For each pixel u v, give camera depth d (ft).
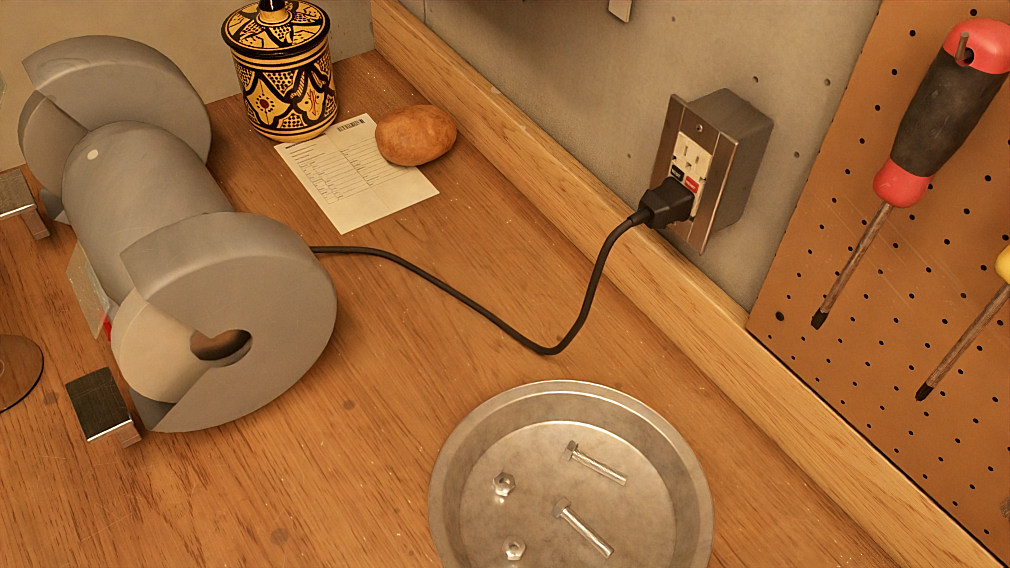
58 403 2.341
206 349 2.006
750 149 1.935
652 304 2.591
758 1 1.821
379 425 2.337
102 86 2.322
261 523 2.124
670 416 2.399
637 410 2.292
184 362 2.008
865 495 2.112
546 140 2.783
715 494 2.235
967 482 1.783
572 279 2.750
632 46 2.251
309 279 2.007
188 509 2.141
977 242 1.520
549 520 2.161
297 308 2.051
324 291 2.070
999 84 1.253
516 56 2.784
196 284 1.799
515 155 2.944
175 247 1.795
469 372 2.475
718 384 2.467
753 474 2.281
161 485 2.184
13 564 2.023
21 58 4.269
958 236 1.549
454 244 2.837
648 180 2.448
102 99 2.347
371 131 3.234
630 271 2.619
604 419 2.339
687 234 2.115
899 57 1.497
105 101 2.356
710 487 2.249
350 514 2.152
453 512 2.126
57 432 2.277
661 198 2.009
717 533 2.159
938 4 1.393
